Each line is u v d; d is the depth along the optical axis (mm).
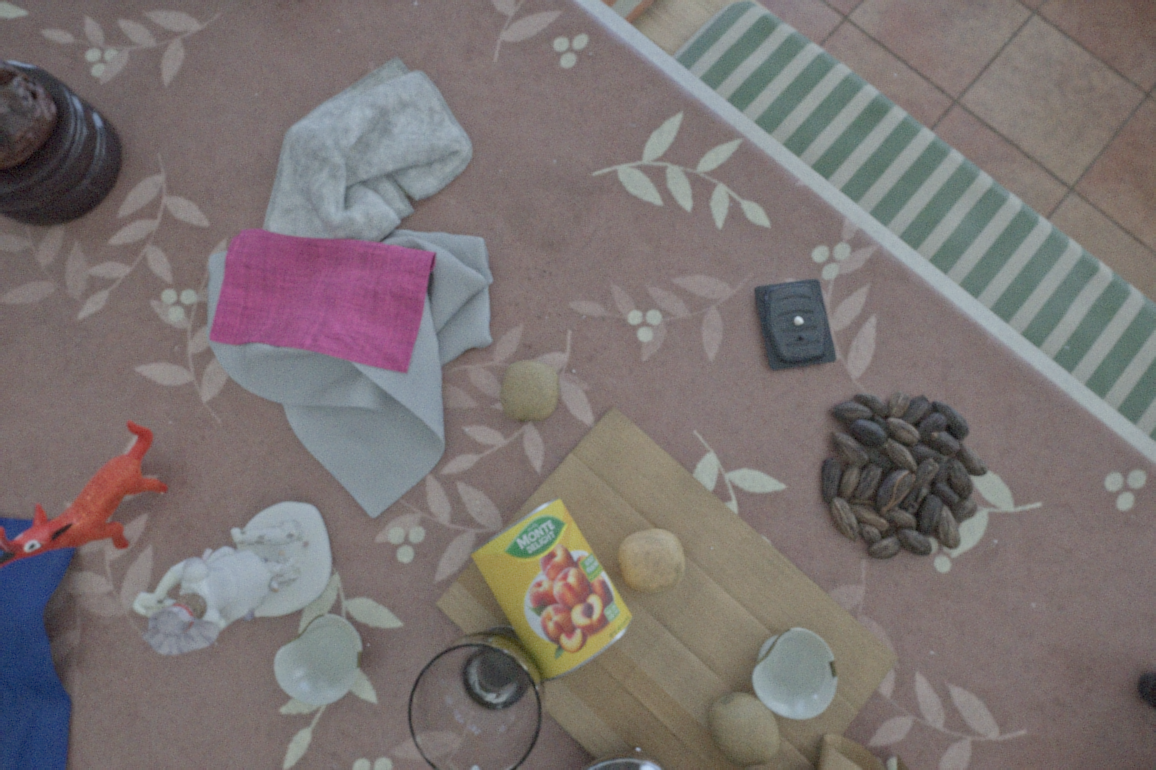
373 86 548
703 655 469
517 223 532
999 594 486
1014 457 503
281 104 547
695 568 481
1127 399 780
